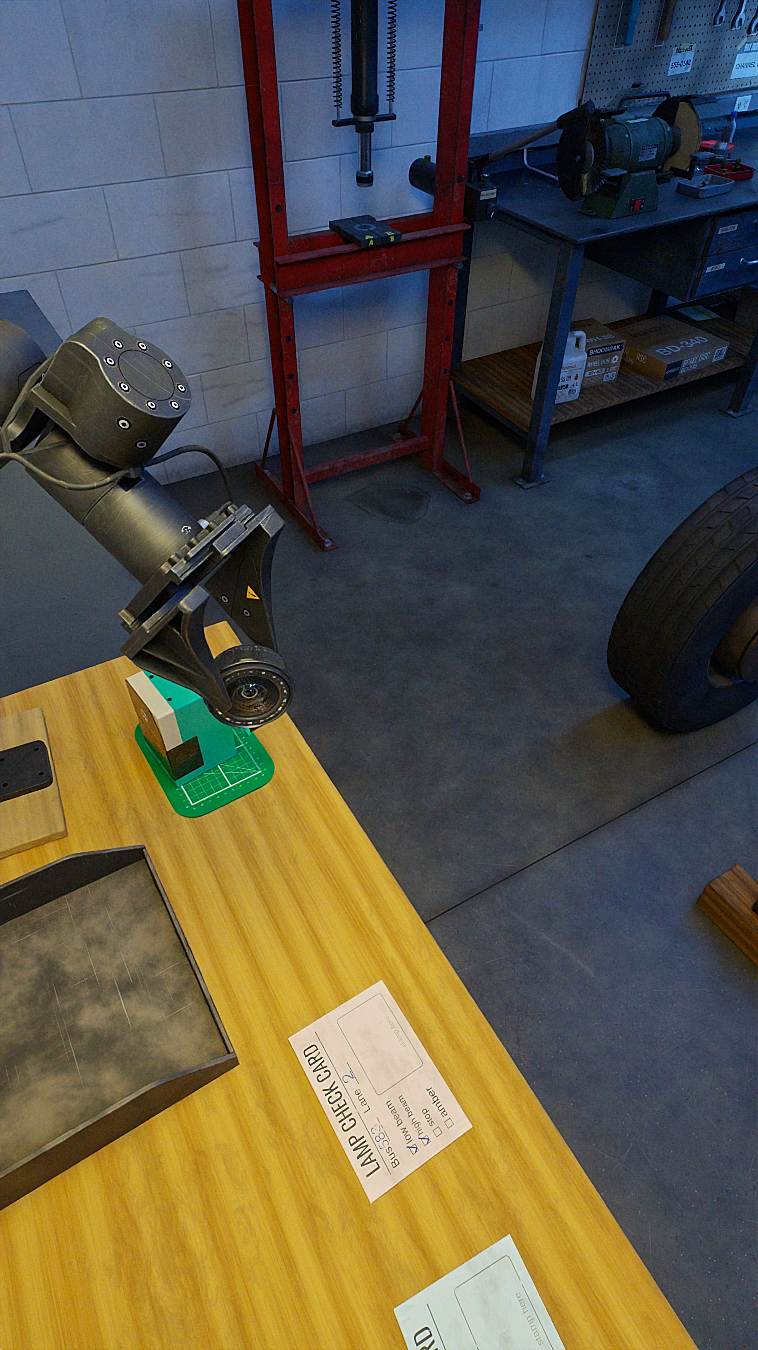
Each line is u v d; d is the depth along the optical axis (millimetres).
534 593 2612
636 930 1773
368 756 2119
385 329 3121
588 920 1789
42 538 1468
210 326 2759
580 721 2213
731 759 2121
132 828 883
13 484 1376
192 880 837
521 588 2631
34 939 787
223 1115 680
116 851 819
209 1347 577
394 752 2129
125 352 440
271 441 3184
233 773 934
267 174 2126
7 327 476
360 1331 583
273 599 2582
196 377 2851
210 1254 614
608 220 2519
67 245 2387
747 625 1851
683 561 1760
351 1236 622
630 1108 1520
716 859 1904
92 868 817
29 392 443
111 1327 585
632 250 3001
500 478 3117
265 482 3065
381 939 792
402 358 3249
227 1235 622
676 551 1776
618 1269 610
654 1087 1546
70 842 870
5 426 442
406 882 1852
